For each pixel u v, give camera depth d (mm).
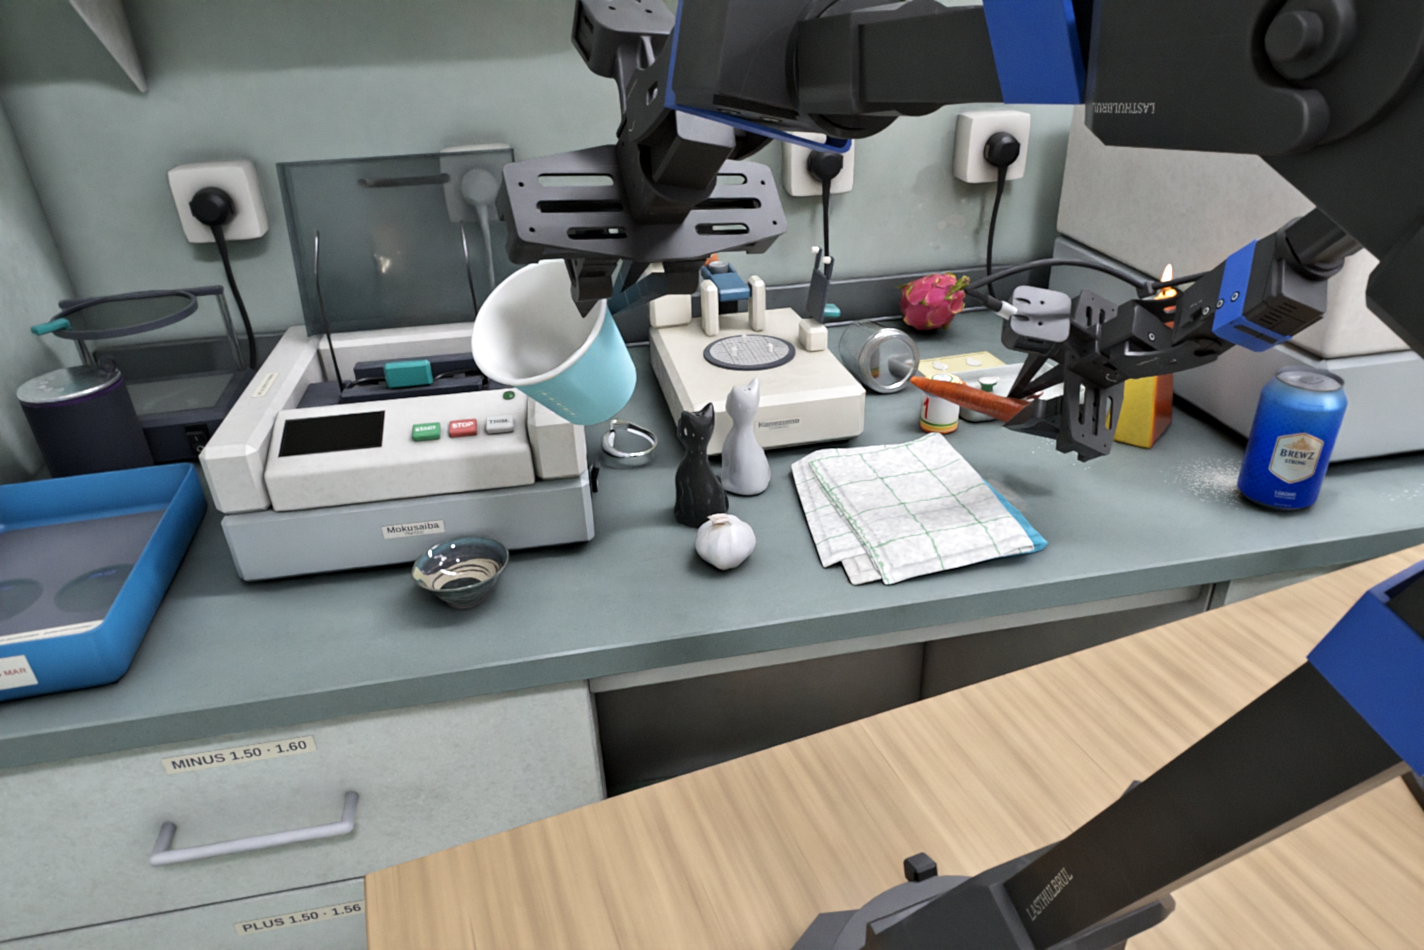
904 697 1685
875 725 599
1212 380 975
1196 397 1003
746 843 522
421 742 748
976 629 847
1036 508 867
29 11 994
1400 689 148
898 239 1303
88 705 672
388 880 509
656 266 1087
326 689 681
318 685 683
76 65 1025
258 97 1073
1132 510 858
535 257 461
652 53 457
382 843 790
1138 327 725
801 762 574
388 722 732
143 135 1068
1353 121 111
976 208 1304
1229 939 462
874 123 303
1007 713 605
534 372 613
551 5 1086
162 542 789
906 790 552
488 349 574
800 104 292
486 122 1131
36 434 869
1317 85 114
